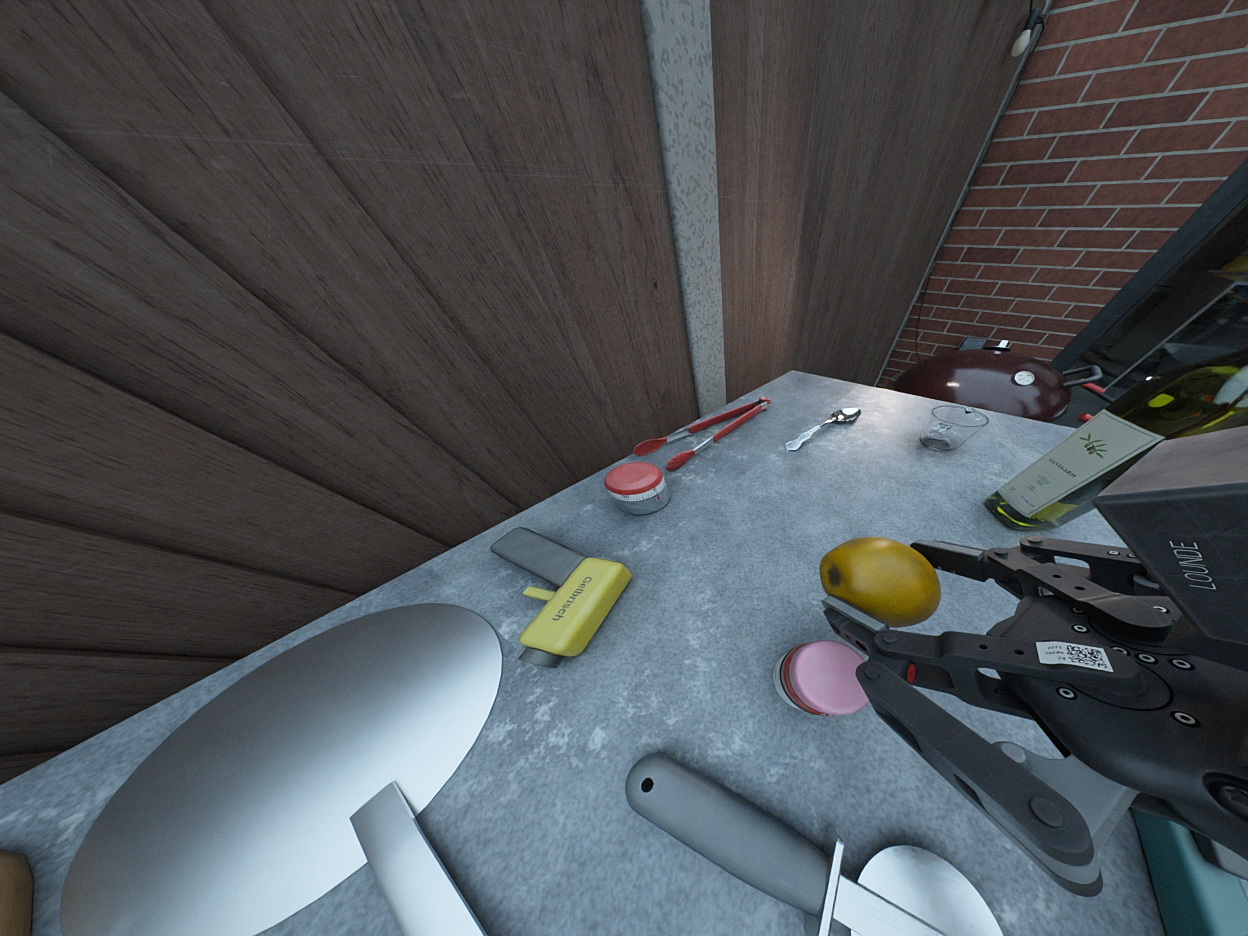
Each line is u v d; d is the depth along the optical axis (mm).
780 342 800
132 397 197
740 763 189
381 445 305
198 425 225
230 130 178
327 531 309
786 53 401
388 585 281
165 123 166
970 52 748
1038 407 782
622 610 264
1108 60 968
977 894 147
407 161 230
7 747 237
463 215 264
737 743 196
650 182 359
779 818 172
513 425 391
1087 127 1067
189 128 171
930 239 1320
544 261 329
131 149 165
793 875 146
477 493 403
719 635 248
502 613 261
